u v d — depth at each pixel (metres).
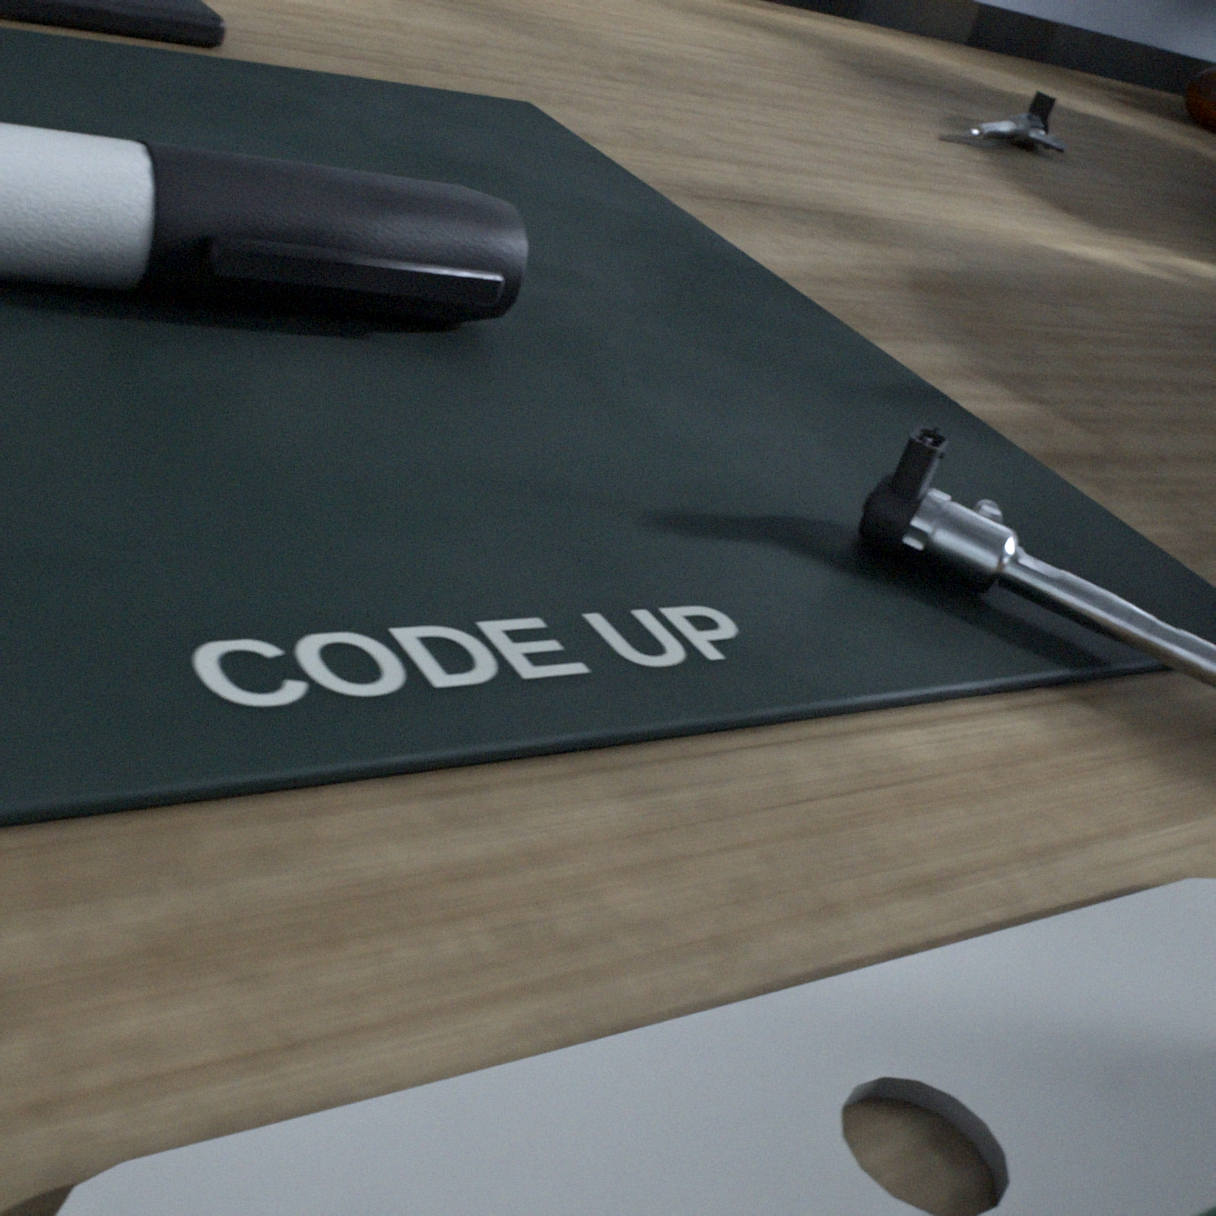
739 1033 0.113
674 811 0.137
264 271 0.184
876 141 0.411
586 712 0.142
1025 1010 0.125
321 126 0.270
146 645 0.131
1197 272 0.393
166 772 0.118
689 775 0.142
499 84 0.341
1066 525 0.215
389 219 0.193
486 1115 0.100
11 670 0.123
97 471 0.152
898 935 0.132
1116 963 0.134
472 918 0.118
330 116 0.276
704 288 0.256
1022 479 0.225
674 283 0.253
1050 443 0.249
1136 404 0.281
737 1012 0.115
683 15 0.489
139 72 0.266
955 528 0.184
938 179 0.393
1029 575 0.183
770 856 0.136
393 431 0.178
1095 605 0.181
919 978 0.124
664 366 0.221
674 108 0.372
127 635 0.131
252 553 0.148
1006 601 0.189
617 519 0.176
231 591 0.142
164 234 0.179
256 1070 0.100
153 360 0.176
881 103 0.461
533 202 0.268
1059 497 0.224
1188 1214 0.111
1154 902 0.143
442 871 0.122
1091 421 0.264
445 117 0.298
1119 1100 0.119
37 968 0.102
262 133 0.257
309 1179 0.092
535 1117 0.101
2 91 0.237
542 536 0.168
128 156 0.179
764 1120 0.107
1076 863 0.149
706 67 0.427
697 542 0.177
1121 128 0.567
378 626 0.144
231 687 0.129
